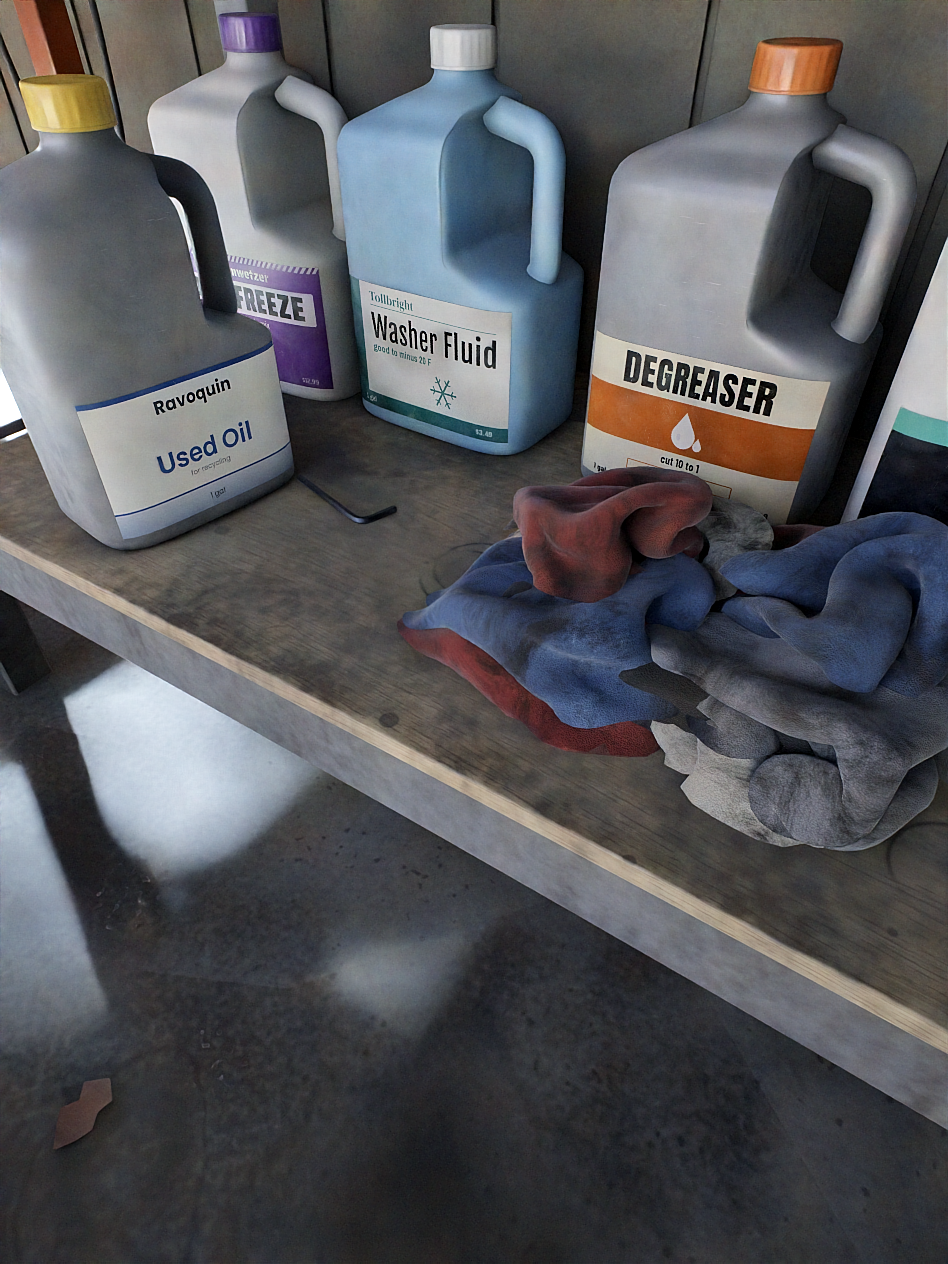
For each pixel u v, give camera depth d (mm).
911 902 369
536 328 622
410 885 651
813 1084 539
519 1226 481
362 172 602
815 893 372
